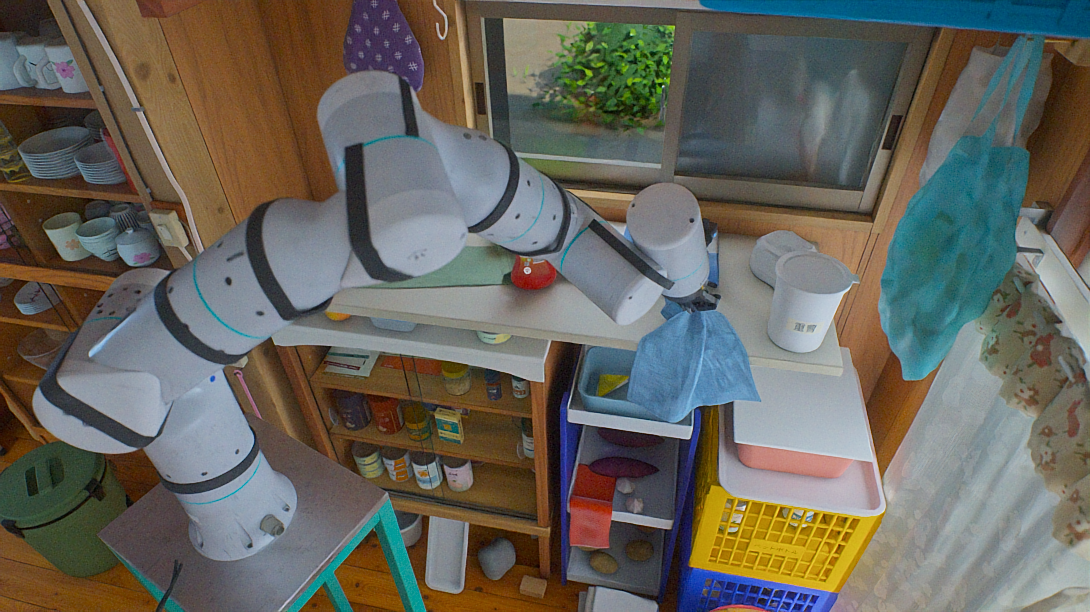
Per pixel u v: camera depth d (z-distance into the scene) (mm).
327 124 576
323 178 1582
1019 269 832
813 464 1293
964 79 1016
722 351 1148
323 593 1875
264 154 1411
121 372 614
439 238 552
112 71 1041
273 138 1436
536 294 1288
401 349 1358
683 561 1795
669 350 1165
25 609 1838
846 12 586
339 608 1562
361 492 1001
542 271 1263
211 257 576
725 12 1181
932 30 1125
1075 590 628
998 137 977
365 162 544
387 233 524
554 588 1879
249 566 906
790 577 1481
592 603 1688
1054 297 904
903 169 1268
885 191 1306
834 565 1417
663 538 1909
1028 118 947
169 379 626
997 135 978
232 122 1295
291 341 1416
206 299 575
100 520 1838
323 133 586
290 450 1066
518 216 716
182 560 914
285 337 1411
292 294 571
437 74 1346
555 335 1204
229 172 1306
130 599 1863
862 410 1324
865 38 1158
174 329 586
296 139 1525
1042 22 548
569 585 1886
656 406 1246
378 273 548
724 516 1553
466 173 646
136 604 1851
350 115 561
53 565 1947
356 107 562
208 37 1198
